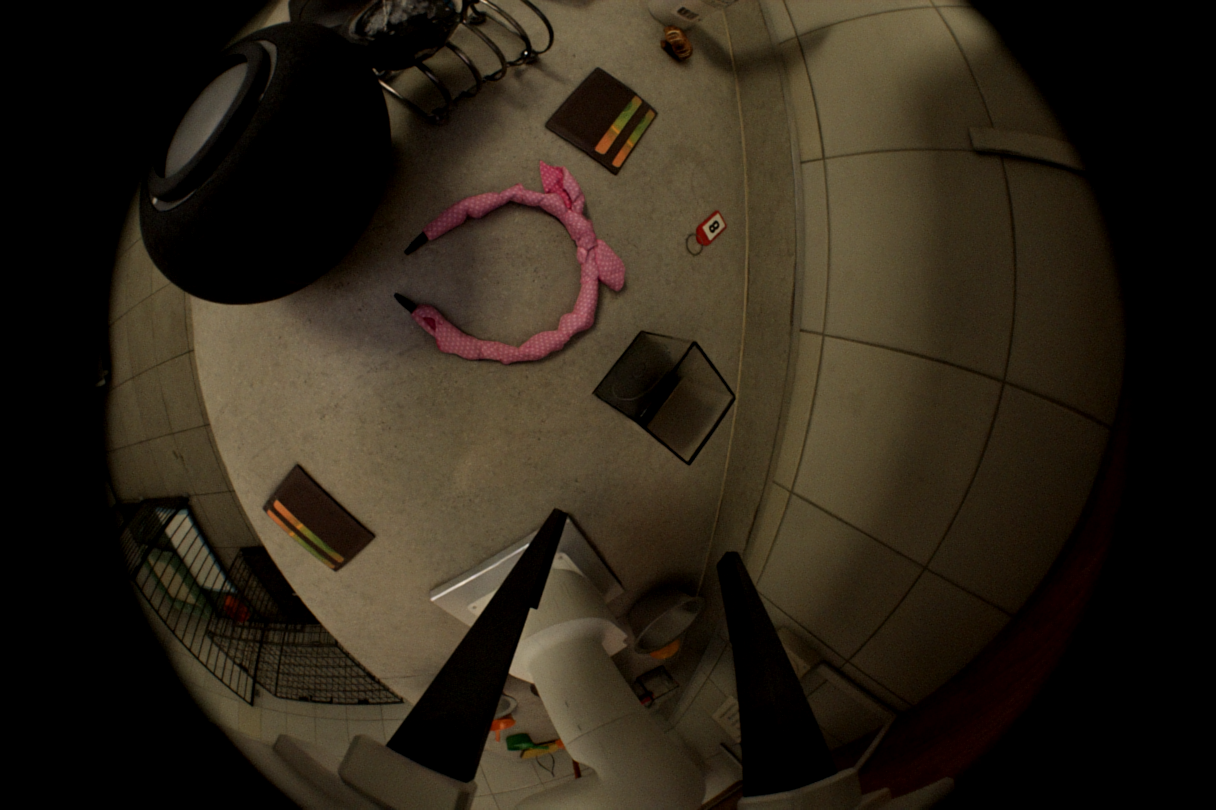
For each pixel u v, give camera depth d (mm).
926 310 179
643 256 268
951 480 166
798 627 324
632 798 84
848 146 192
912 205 161
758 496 371
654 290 284
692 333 321
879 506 237
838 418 280
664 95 223
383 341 183
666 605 390
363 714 501
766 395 345
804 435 322
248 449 129
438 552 243
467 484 244
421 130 145
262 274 64
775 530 369
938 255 155
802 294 297
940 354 173
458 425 228
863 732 167
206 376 94
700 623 511
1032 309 81
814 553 312
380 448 198
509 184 194
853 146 188
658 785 93
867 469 251
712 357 345
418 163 155
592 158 217
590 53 175
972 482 145
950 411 169
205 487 448
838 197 226
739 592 77
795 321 297
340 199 80
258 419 133
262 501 140
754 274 329
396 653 237
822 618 290
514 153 187
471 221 191
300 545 165
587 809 77
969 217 114
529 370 247
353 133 64
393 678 239
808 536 321
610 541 348
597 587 342
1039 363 82
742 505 398
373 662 220
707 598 486
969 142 80
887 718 142
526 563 68
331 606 187
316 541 171
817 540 309
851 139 186
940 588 156
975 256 122
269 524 145
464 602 255
